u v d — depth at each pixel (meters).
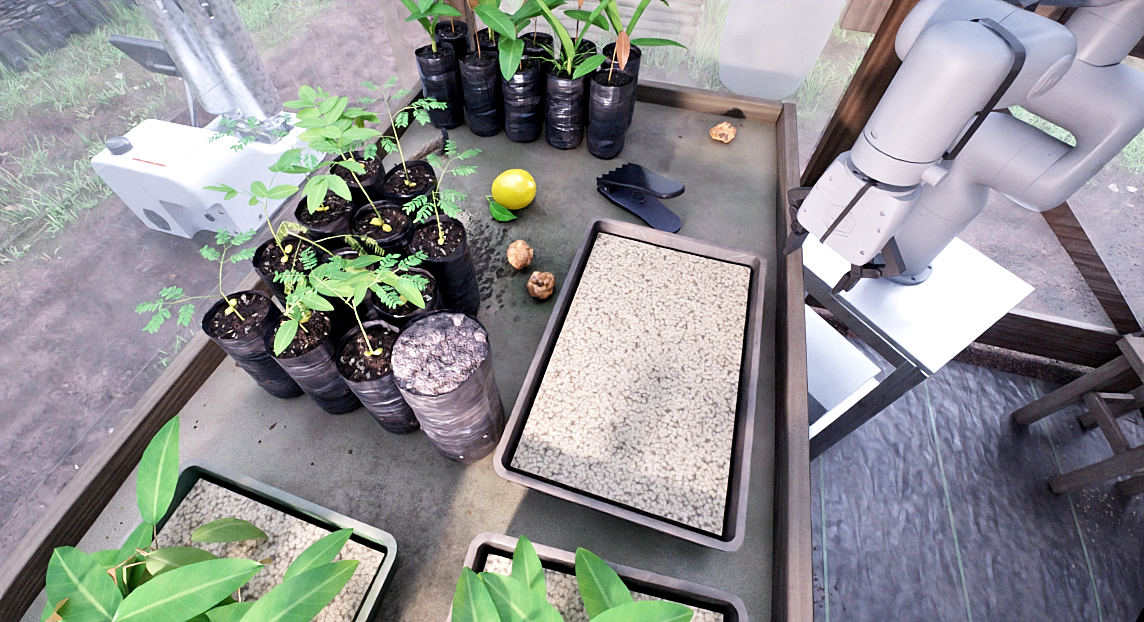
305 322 0.484
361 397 0.466
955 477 1.283
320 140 0.501
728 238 0.740
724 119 0.936
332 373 0.493
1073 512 1.224
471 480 0.517
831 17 2.095
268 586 0.413
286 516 0.448
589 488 0.466
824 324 1.288
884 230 0.500
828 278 0.910
